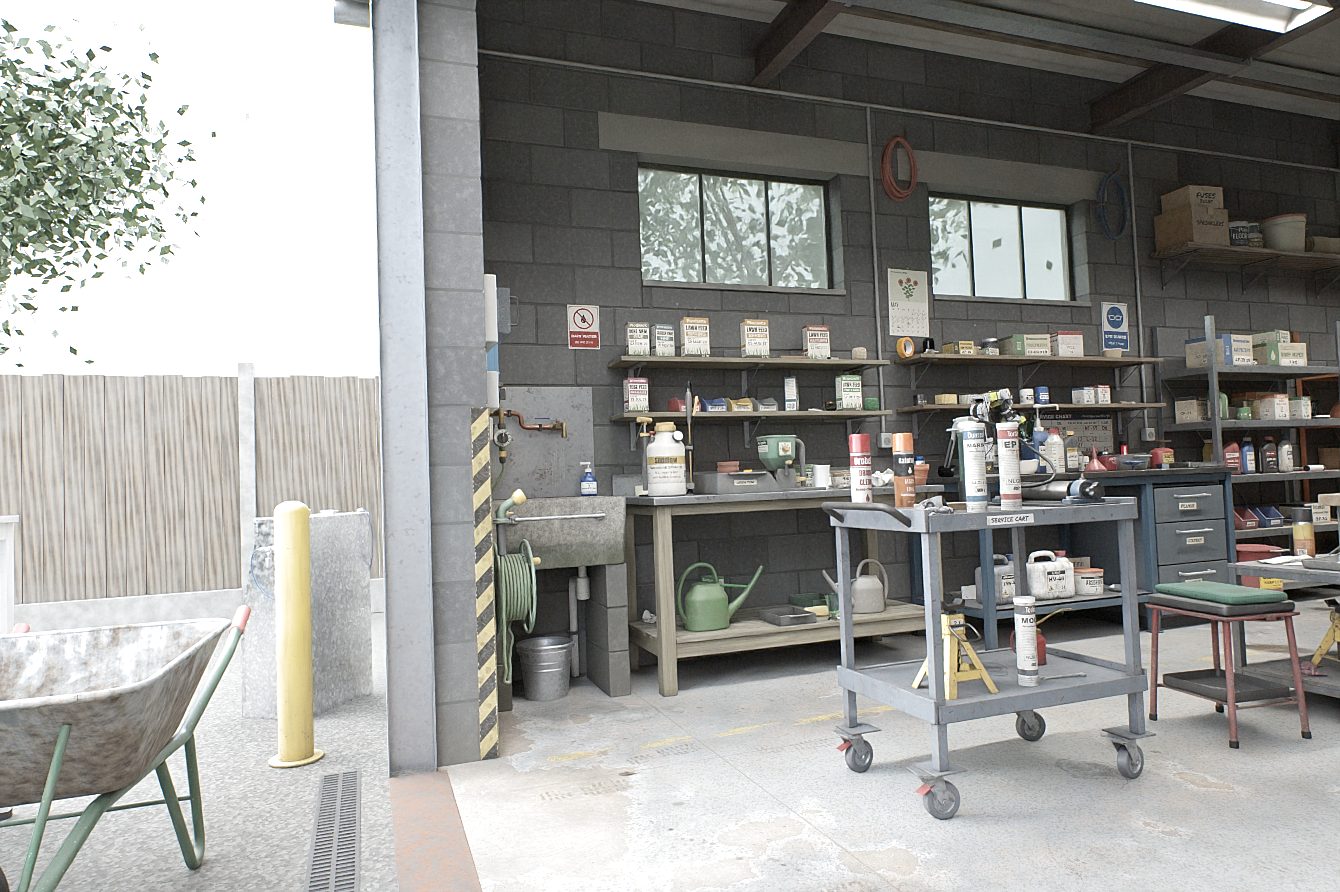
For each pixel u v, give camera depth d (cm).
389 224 284.2
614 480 417.0
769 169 464.7
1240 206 587.1
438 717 279.9
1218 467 471.1
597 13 429.1
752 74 458.4
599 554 360.5
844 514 257.9
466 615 284.7
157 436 594.5
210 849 221.5
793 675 387.8
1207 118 580.1
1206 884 183.1
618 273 425.9
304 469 626.5
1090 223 538.6
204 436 604.4
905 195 487.2
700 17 449.2
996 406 447.2
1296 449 594.2
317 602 354.0
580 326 417.1
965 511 240.0
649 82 437.0
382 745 306.1
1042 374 517.9
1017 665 241.8
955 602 240.4
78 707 143.2
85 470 578.2
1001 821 219.6
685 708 339.0
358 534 381.9
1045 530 512.5
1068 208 547.8
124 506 585.4
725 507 372.7
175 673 173.1
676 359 407.5
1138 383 545.3
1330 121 626.3
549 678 358.5
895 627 400.1
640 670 409.8
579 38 425.1
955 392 494.5
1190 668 372.9
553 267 414.3
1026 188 521.1
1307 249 578.9
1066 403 523.4
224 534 605.9
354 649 375.4
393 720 276.6
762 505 379.1
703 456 436.8
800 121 467.4
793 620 383.2
